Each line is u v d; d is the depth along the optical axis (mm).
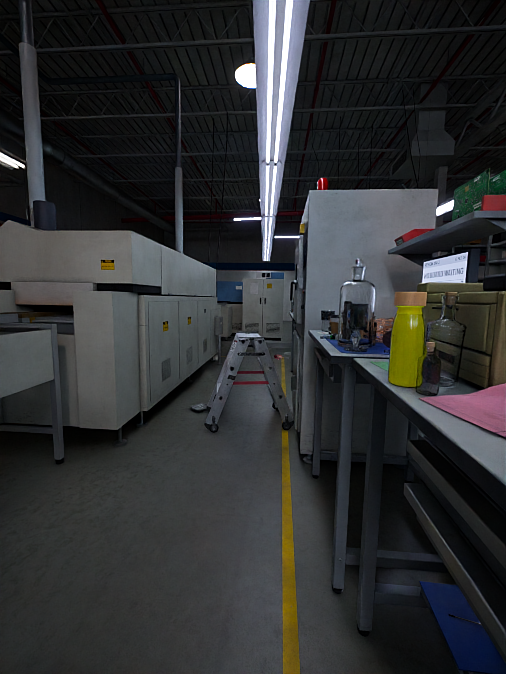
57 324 2109
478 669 719
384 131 8253
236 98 6960
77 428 2521
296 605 1093
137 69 5584
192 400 3256
